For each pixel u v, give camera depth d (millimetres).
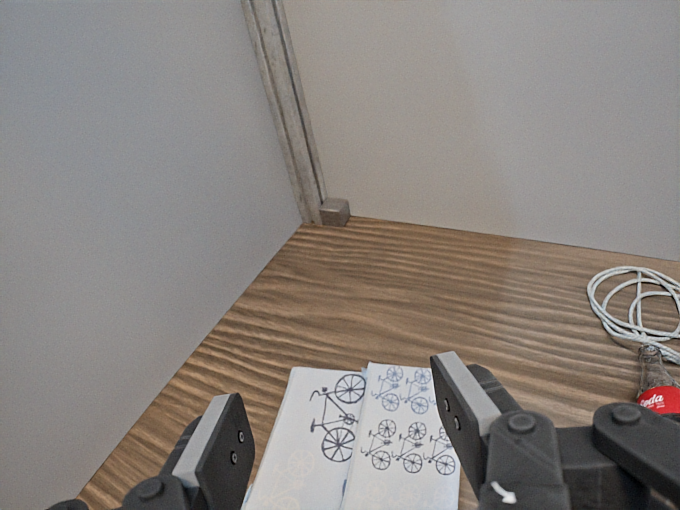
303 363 481
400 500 328
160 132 428
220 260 547
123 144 390
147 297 445
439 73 491
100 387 400
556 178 508
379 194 656
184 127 457
